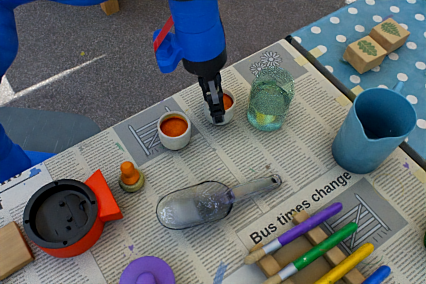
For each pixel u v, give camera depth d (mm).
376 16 933
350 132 645
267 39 1870
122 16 1930
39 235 604
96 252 633
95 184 642
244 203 681
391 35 847
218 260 630
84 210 630
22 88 1689
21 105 1642
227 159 725
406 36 852
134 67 1762
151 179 701
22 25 1884
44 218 622
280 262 625
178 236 649
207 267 624
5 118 1252
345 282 612
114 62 1775
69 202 637
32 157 1170
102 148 732
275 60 854
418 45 886
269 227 660
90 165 713
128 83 1715
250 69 839
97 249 635
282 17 1950
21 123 1243
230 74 831
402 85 664
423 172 719
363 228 663
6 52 551
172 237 648
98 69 1752
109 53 1803
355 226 625
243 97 800
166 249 637
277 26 1916
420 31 910
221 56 613
